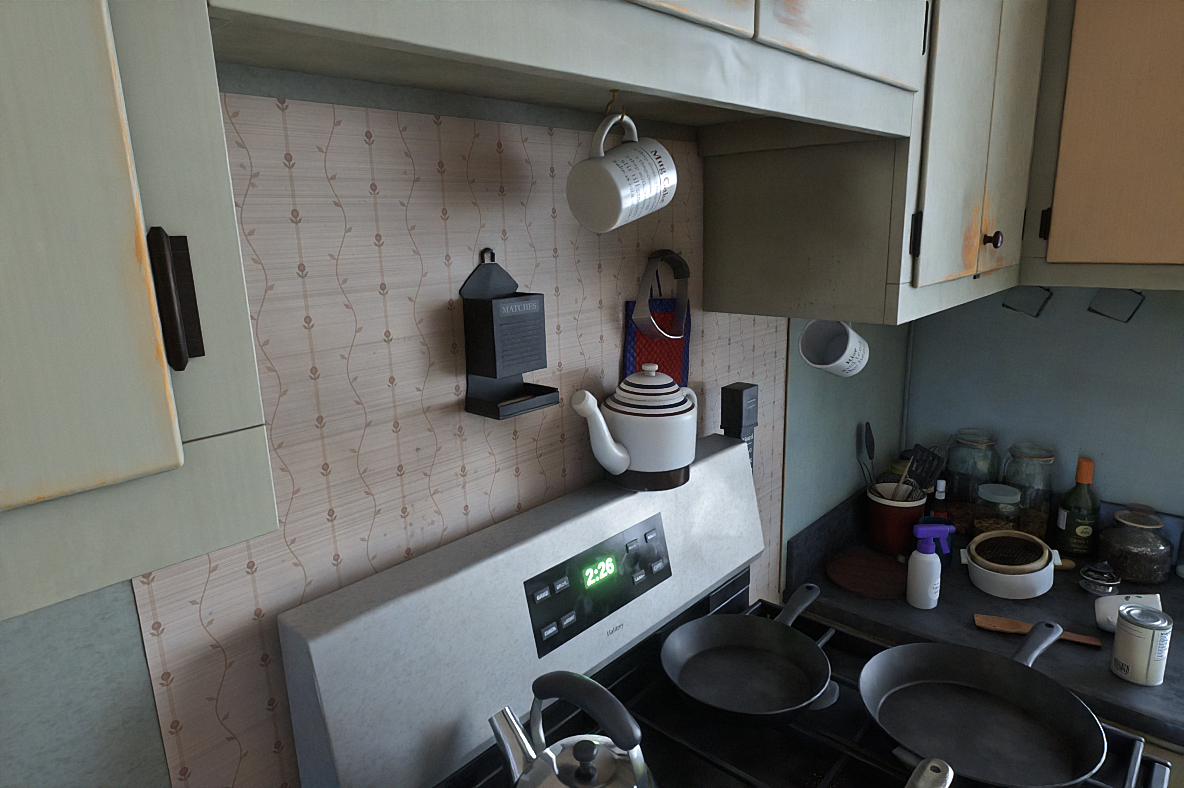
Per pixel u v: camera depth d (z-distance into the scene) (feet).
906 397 6.458
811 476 5.237
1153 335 5.213
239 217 2.078
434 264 2.594
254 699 2.311
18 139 0.862
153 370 1.003
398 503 2.619
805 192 3.397
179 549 1.090
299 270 2.230
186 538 1.096
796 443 4.977
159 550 1.069
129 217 0.957
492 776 2.691
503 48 1.411
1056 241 4.609
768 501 4.809
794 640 3.367
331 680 2.136
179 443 1.044
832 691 3.330
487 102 2.675
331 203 2.277
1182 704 3.854
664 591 3.274
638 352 3.496
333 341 2.345
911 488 5.786
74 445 0.946
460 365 2.743
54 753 1.918
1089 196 4.449
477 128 2.653
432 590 2.407
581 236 3.137
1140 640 3.973
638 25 1.691
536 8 1.459
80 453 0.952
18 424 0.899
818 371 5.083
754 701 3.076
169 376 1.024
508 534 2.767
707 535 3.545
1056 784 2.404
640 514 3.197
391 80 2.303
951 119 3.298
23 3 0.848
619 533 3.086
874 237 3.221
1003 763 2.692
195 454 1.089
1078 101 4.396
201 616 2.151
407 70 2.163
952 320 6.112
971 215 3.723
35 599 0.963
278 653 2.350
